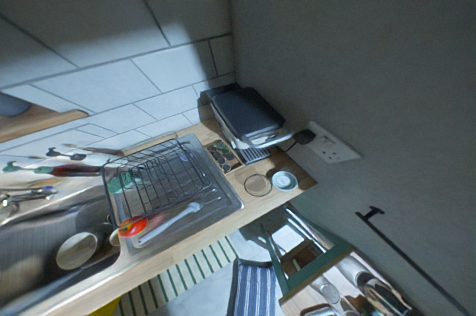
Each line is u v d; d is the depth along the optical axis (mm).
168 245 328
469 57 87
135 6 180
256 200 378
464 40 85
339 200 359
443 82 102
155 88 305
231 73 367
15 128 245
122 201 389
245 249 1003
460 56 89
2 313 296
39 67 192
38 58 184
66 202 422
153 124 415
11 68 181
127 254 322
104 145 403
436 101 111
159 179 395
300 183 398
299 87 220
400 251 223
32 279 355
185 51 261
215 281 920
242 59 304
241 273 872
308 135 252
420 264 258
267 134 240
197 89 364
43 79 207
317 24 144
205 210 372
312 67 179
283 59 210
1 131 241
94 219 507
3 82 190
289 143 384
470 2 77
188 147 475
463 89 97
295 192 386
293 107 266
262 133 225
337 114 195
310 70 185
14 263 350
